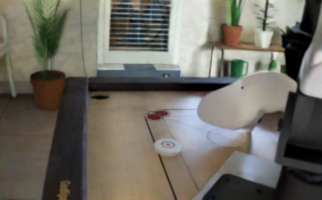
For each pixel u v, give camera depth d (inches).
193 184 15.65
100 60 82.18
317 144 10.69
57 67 96.03
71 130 18.52
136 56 83.71
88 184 15.01
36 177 56.95
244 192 13.43
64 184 13.62
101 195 14.31
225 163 16.41
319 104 10.30
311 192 10.19
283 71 103.77
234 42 95.25
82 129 18.76
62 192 13.06
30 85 95.83
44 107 84.94
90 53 96.57
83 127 19.04
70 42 94.21
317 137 10.45
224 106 18.42
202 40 101.83
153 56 84.57
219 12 99.62
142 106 24.68
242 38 104.14
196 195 13.76
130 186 15.17
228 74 107.71
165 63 85.86
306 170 10.73
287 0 102.34
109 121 21.80
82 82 26.67
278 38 106.63
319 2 16.36
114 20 90.08
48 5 80.61
